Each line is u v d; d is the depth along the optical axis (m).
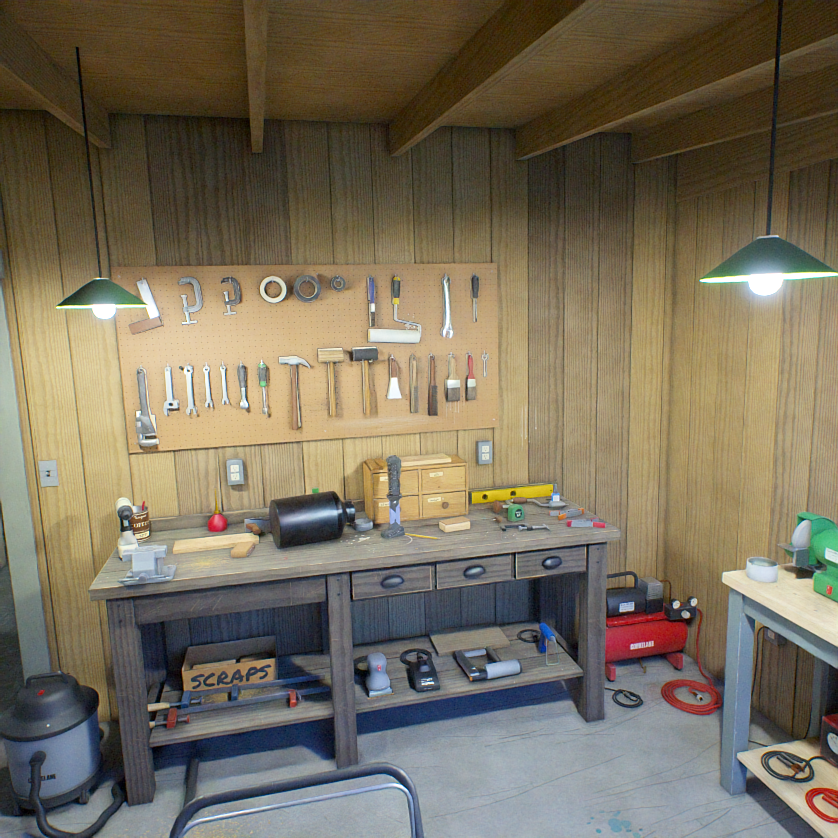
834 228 2.408
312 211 2.899
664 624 3.282
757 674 2.950
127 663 2.395
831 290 2.438
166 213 2.764
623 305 3.317
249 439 2.958
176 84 2.243
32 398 2.749
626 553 3.538
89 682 2.975
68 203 2.673
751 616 2.293
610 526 2.810
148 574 2.284
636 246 3.285
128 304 1.890
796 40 1.471
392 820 2.373
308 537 2.634
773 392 2.749
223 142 2.775
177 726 2.581
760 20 1.569
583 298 3.261
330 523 2.650
